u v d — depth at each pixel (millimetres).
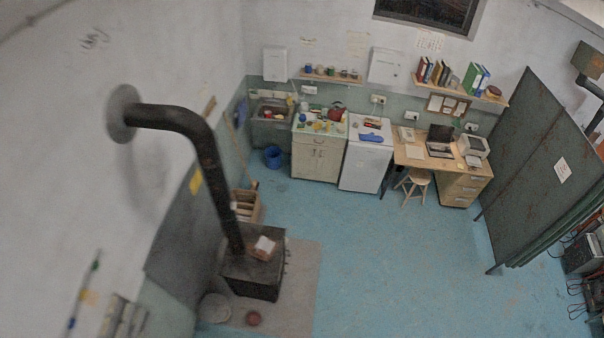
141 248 1379
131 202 1271
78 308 827
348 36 2523
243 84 2983
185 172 1896
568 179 1693
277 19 2476
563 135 1792
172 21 1365
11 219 543
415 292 2583
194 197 2036
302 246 2915
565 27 1857
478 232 3096
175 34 1435
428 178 3094
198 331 2195
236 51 2559
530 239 2068
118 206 1160
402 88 2869
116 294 1119
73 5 664
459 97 2813
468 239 3027
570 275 2562
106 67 943
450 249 2935
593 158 1418
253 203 3205
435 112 3008
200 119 1120
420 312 2430
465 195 3094
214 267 2668
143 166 1358
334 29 2490
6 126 508
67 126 785
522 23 2006
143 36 1145
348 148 2890
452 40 2348
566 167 1731
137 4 1024
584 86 2047
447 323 2330
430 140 3040
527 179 2280
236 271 1933
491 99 2519
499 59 2362
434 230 3115
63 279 770
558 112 1848
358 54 2654
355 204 3336
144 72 1229
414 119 3096
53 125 713
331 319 2387
